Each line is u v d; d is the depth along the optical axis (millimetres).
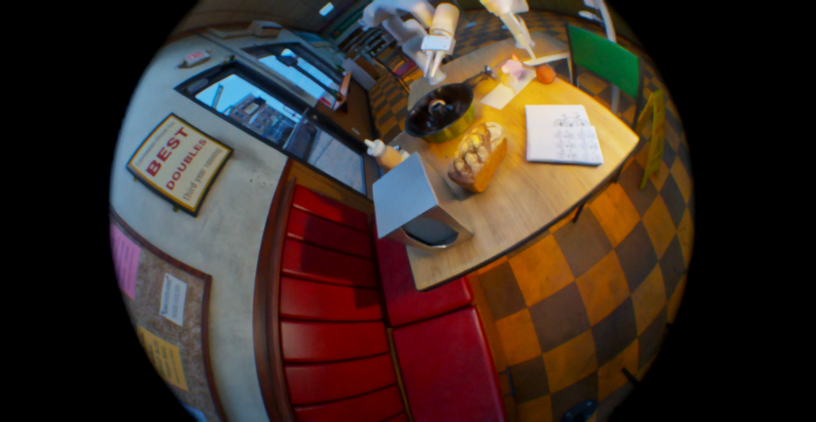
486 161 323
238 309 391
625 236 445
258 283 512
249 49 1023
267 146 862
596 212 628
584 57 271
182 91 302
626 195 478
